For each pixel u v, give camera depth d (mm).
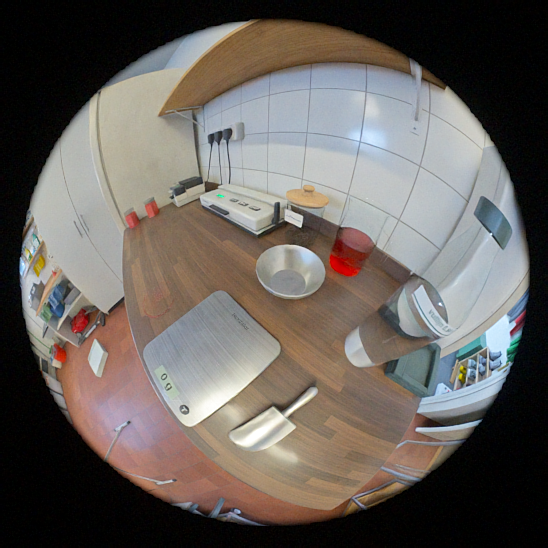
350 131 207
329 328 250
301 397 155
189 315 237
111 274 880
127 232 486
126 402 458
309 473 66
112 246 800
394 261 314
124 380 599
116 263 899
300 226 329
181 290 292
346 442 104
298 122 264
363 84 83
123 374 634
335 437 115
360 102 131
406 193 212
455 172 81
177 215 544
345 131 214
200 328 223
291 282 314
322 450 100
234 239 415
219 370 181
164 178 569
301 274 327
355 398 160
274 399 169
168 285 299
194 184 594
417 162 147
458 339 189
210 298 264
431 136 77
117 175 329
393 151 173
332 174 319
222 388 162
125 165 335
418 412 427
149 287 290
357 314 267
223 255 369
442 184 127
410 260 285
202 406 138
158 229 473
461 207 110
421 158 133
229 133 369
